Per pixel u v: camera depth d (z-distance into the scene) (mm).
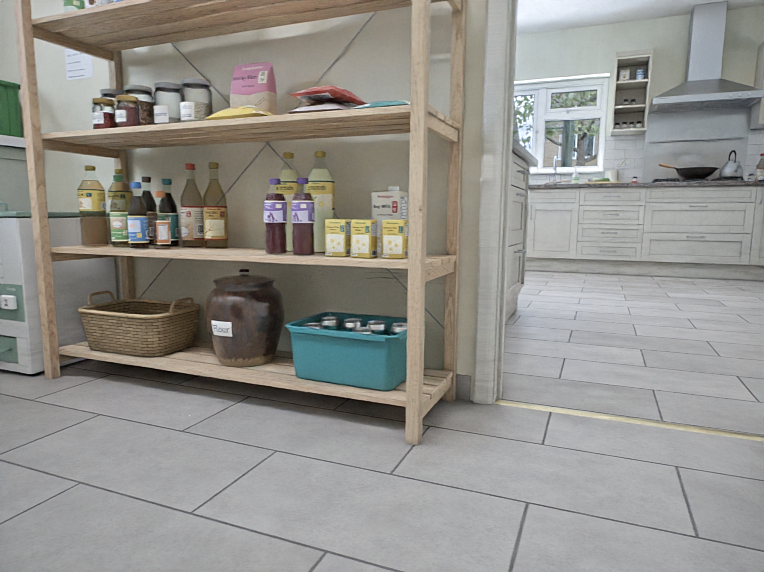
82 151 1911
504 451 1306
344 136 1669
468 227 1601
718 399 1692
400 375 1489
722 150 5328
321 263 1416
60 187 2251
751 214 4818
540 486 1138
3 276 1854
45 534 956
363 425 1462
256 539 945
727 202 5348
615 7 5140
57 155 2234
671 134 5480
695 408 1610
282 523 995
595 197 5306
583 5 5097
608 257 5324
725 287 4433
